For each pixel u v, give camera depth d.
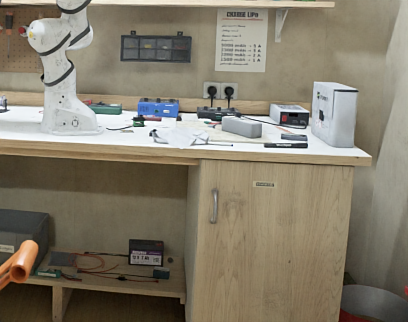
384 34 2.130
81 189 2.430
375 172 2.201
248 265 1.653
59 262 2.267
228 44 2.232
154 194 2.375
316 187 1.589
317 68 2.192
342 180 1.573
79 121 1.785
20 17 2.346
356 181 2.219
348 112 1.613
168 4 2.023
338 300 1.617
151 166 2.362
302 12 2.176
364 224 2.234
